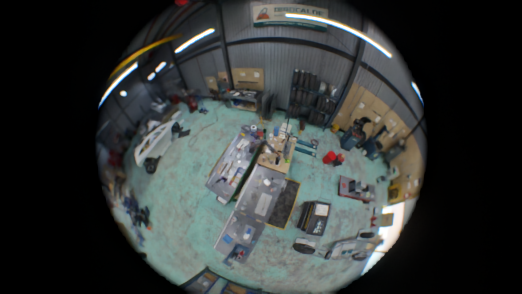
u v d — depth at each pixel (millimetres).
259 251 1540
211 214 2132
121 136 2896
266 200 1660
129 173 2360
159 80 5597
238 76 3792
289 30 1625
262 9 1076
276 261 1310
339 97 2727
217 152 3342
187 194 2410
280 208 2257
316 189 2478
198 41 2464
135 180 2241
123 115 2740
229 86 4330
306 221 1610
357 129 2867
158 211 1789
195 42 2496
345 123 3292
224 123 4203
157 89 6035
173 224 1681
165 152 3376
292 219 2055
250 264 1259
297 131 3795
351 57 1379
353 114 2780
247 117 4359
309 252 1056
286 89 3582
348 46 1154
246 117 4362
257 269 1145
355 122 2475
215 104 5264
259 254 1479
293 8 829
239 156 2221
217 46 2696
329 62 1983
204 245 1497
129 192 1366
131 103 3380
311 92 2888
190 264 866
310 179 2679
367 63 1132
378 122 2155
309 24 1170
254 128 2571
